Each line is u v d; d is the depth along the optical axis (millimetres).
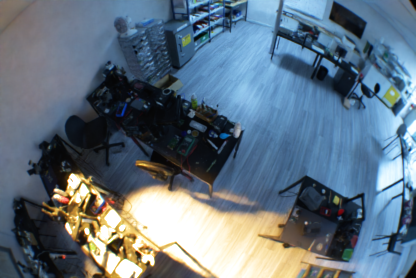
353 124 2473
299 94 2877
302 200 1236
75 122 1869
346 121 2518
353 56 2895
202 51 3650
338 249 918
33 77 1154
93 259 1014
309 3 2890
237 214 1920
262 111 2688
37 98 1344
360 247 1250
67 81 1730
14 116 1031
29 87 1150
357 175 1942
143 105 1813
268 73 3185
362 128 2409
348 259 789
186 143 1572
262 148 2356
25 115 1222
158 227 1868
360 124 2462
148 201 2046
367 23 1883
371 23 1752
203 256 1663
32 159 1499
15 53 703
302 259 1470
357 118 2545
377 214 1442
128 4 1882
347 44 2785
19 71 890
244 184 2112
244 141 2428
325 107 2705
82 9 1287
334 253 905
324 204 1204
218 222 1884
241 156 2314
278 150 2323
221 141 1614
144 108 1800
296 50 3752
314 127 2486
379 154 2045
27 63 967
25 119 1239
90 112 2399
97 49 1936
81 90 2042
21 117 1159
